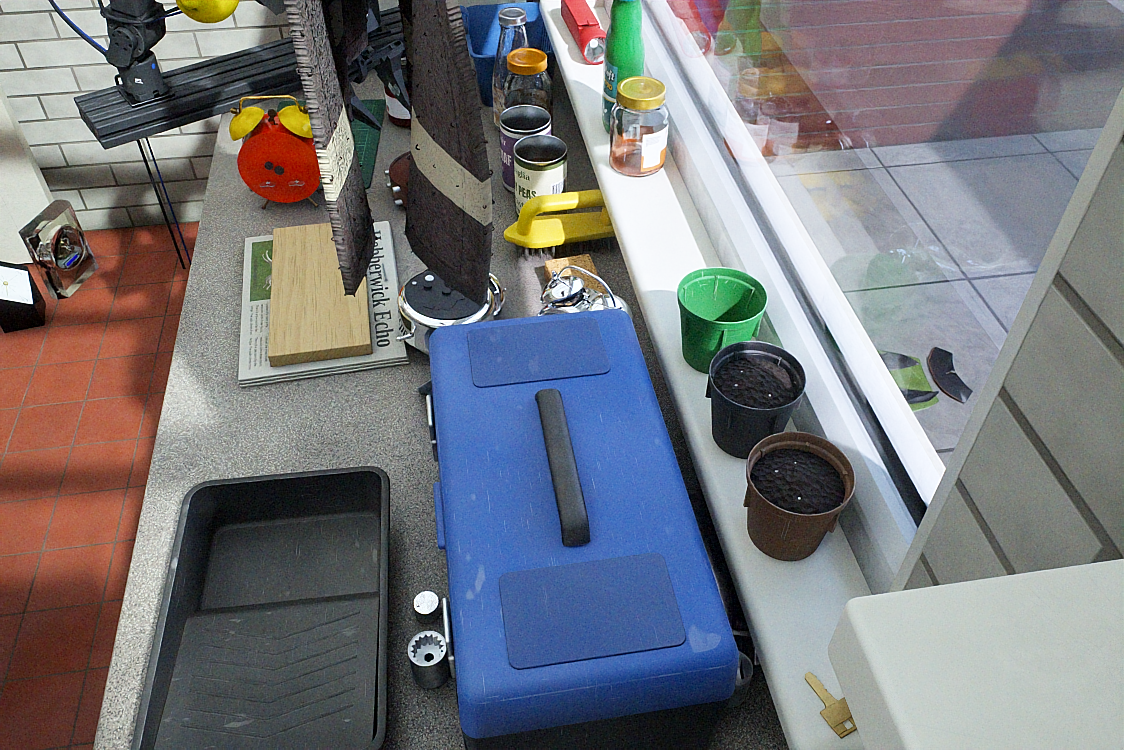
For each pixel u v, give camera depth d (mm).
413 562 921
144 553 927
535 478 770
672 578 702
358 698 776
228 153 1460
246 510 938
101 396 2336
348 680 790
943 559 559
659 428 812
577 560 713
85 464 2178
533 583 695
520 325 903
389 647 855
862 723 152
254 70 1573
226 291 1219
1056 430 440
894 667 144
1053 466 445
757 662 830
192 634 831
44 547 2012
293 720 760
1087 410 417
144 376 2388
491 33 1655
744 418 789
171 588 830
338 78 395
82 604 1913
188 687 787
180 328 1166
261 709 769
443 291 1112
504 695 639
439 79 350
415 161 412
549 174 1259
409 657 803
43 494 2114
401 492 983
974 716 139
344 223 407
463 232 407
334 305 1154
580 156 1461
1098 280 401
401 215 1344
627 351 880
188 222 2870
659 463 782
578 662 652
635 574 702
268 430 1045
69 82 2511
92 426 2264
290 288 1178
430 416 863
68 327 2520
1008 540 489
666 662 654
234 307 1196
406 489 986
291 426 1050
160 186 2769
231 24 2473
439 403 833
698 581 700
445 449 794
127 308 2578
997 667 144
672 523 738
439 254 432
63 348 2461
